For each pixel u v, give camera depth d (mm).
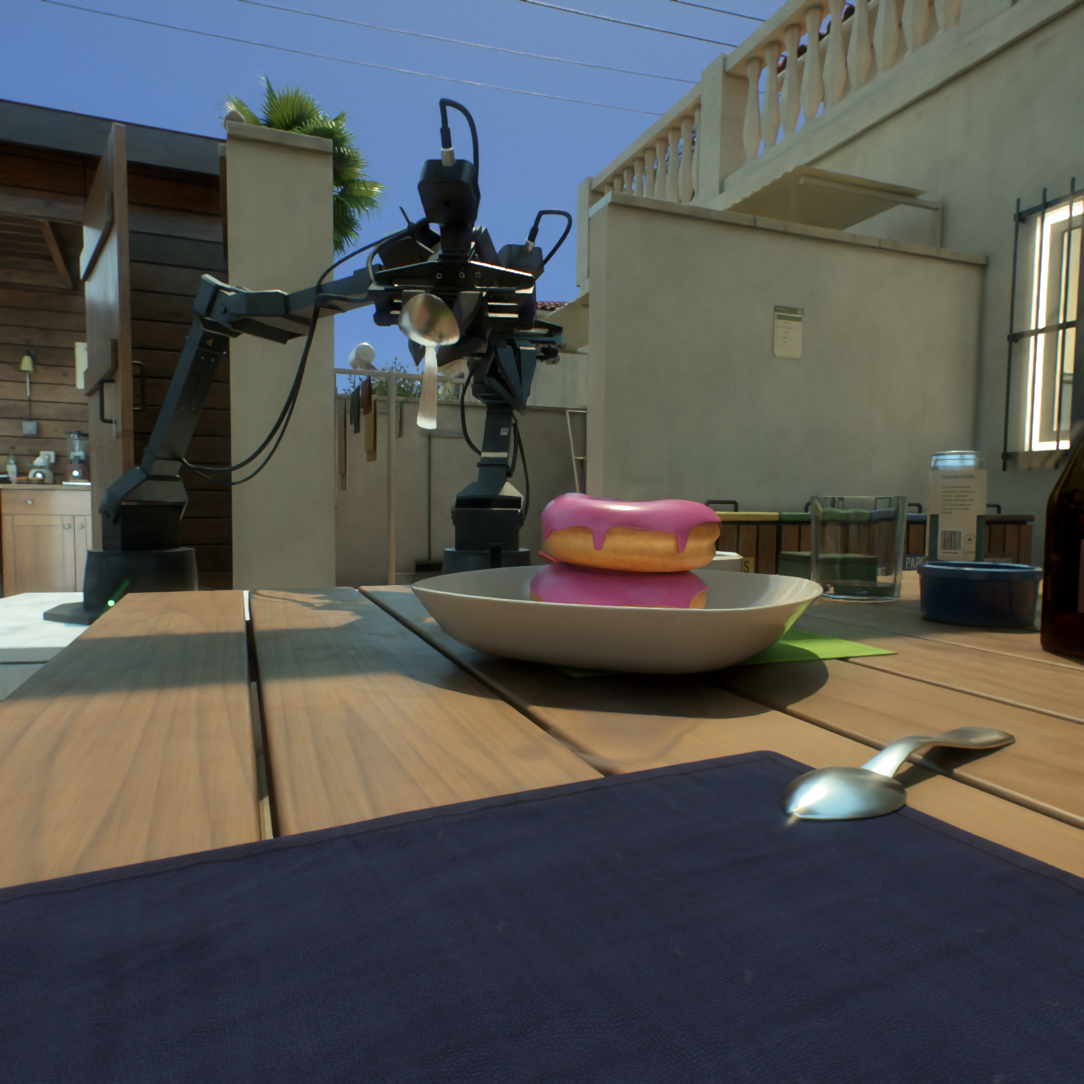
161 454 966
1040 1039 120
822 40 8139
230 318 863
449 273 698
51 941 143
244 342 2458
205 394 973
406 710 306
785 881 168
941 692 347
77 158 3359
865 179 3555
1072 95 3237
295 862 174
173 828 195
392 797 216
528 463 7514
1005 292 3512
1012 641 484
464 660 406
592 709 308
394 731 278
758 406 3197
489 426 1221
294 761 245
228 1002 125
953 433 3607
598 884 165
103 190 2756
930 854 182
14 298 5362
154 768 238
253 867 172
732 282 3116
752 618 325
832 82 4604
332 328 2555
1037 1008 127
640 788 220
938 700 333
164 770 236
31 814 203
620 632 328
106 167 2675
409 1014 123
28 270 5381
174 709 305
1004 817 208
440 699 324
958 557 861
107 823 198
